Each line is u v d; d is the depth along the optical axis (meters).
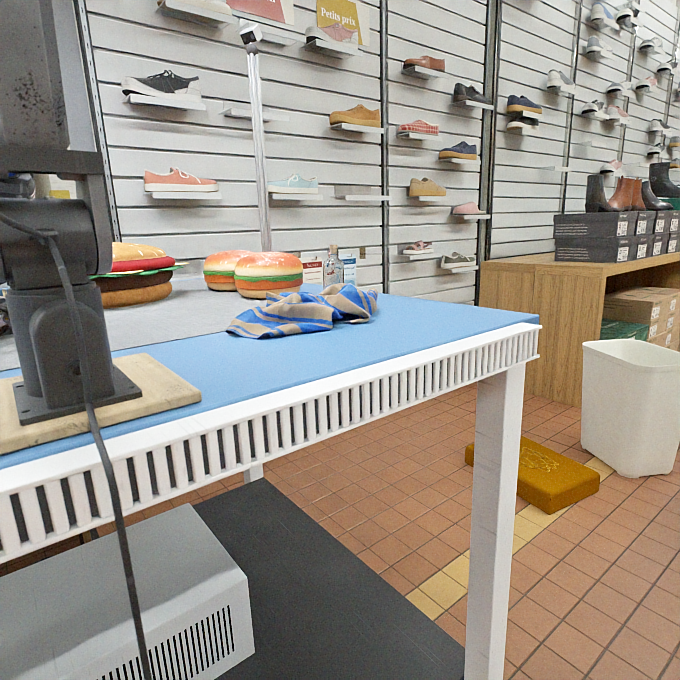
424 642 0.895
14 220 0.309
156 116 1.605
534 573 1.367
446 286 2.770
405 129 2.219
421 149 2.456
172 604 0.786
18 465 0.278
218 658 0.832
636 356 2.052
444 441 2.211
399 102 2.283
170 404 0.345
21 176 0.515
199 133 1.707
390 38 2.178
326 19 1.945
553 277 2.527
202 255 1.796
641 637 1.147
